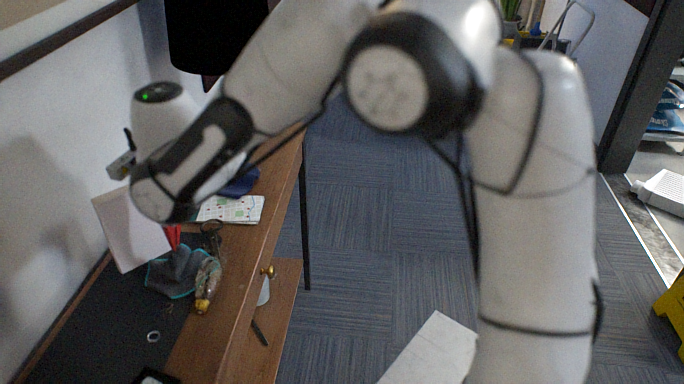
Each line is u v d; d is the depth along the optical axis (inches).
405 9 14.64
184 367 31.83
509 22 157.54
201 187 23.02
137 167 23.73
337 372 65.98
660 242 88.27
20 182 31.17
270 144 55.64
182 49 44.28
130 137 30.73
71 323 34.46
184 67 45.22
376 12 16.74
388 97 14.13
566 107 14.80
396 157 111.72
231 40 43.50
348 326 72.31
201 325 34.62
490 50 15.71
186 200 23.35
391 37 13.60
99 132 39.46
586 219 16.84
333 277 80.50
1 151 29.43
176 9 42.43
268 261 46.01
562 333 17.22
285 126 21.03
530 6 169.25
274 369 58.17
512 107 14.99
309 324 72.56
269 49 18.46
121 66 42.01
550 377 16.94
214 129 20.23
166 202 23.47
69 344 33.01
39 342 34.08
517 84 14.87
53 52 33.36
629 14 98.69
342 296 77.12
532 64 14.68
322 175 105.40
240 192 46.95
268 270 42.49
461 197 19.01
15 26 29.23
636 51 93.65
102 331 33.91
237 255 40.55
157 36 48.12
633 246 87.33
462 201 19.09
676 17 85.76
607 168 106.13
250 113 19.81
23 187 31.46
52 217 34.49
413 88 13.80
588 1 119.81
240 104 19.65
